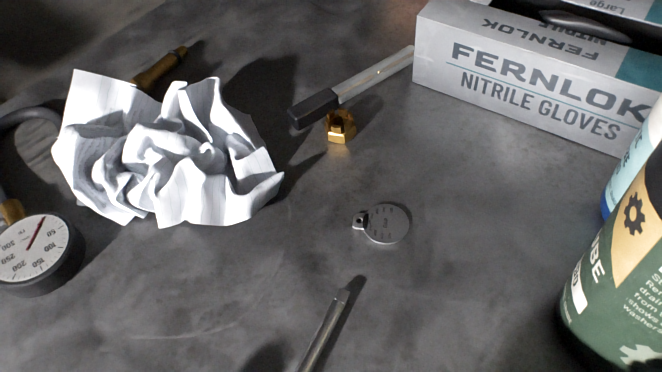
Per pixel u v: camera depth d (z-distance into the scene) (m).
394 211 0.414
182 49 0.548
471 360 0.342
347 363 0.346
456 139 0.461
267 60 0.547
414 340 0.352
